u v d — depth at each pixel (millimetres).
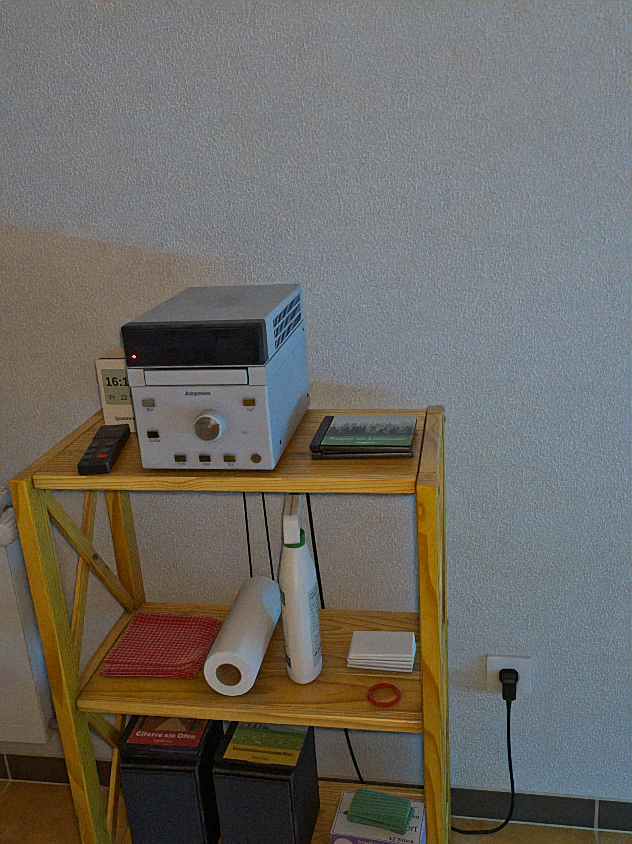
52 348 1475
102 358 1290
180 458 1121
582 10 1156
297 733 1427
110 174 1349
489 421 1382
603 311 1290
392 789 1595
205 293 1263
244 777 1365
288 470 1122
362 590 1537
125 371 1273
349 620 1451
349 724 1216
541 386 1347
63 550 1622
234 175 1315
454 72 1210
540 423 1369
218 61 1260
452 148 1246
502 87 1206
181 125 1302
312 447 1153
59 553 1626
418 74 1219
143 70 1284
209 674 1267
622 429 1349
